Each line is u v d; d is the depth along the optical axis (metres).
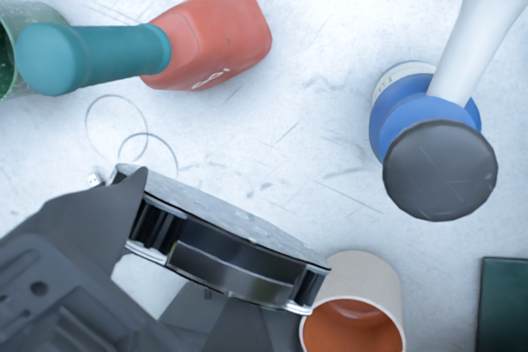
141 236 0.159
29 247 0.083
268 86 0.373
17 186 0.486
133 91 0.410
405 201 0.168
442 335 0.398
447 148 0.157
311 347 0.357
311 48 0.354
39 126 0.452
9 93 0.352
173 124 0.409
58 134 0.449
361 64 0.347
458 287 0.381
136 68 0.233
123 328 0.094
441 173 0.160
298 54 0.358
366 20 0.336
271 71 0.369
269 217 0.411
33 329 0.086
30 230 0.083
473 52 0.189
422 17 0.325
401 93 0.222
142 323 0.092
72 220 0.095
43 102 0.442
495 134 0.336
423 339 0.405
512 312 0.368
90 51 0.193
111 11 0.392
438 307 0.391
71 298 0.090
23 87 0.366
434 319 0.396
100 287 0.088
